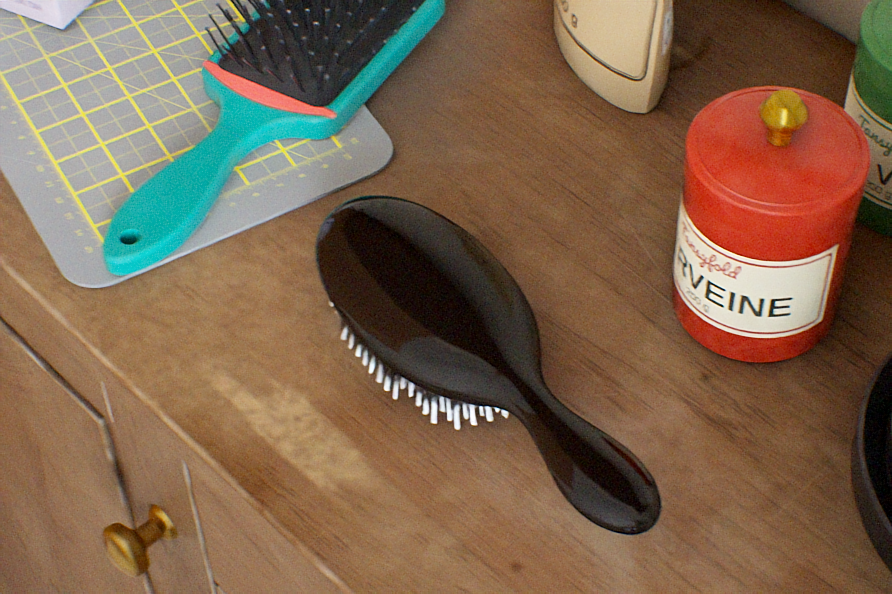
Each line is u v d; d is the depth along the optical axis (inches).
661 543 29.21
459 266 31.31
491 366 29.80
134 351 32.11
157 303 32.84
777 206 28.63
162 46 37.29
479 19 37.78
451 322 30.43
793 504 29.64
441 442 30.63
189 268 33.38
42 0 37.10
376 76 35.97
